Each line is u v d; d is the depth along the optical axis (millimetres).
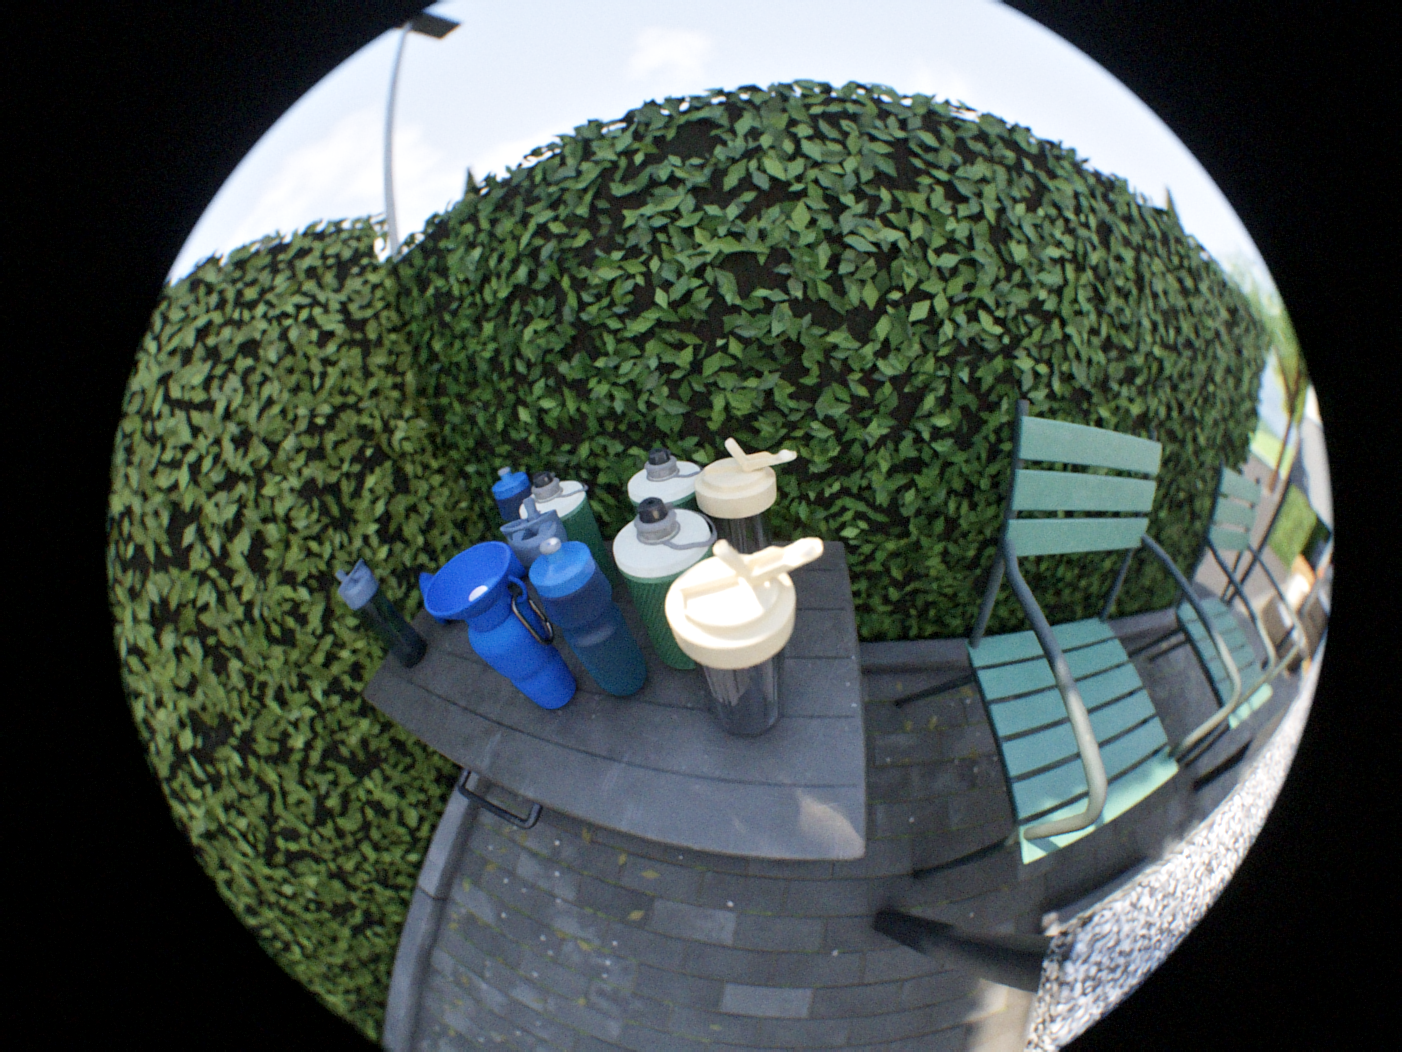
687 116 285
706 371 612
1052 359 429
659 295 530
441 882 433
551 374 668
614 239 473
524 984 255
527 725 393
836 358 570
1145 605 723
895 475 684
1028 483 371
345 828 294
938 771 675
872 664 937
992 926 276
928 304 455
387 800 460
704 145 335
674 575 344
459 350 621
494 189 373
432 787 627
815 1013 225
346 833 294
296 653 339
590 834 662
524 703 422
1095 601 773
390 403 597
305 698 335
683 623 258
